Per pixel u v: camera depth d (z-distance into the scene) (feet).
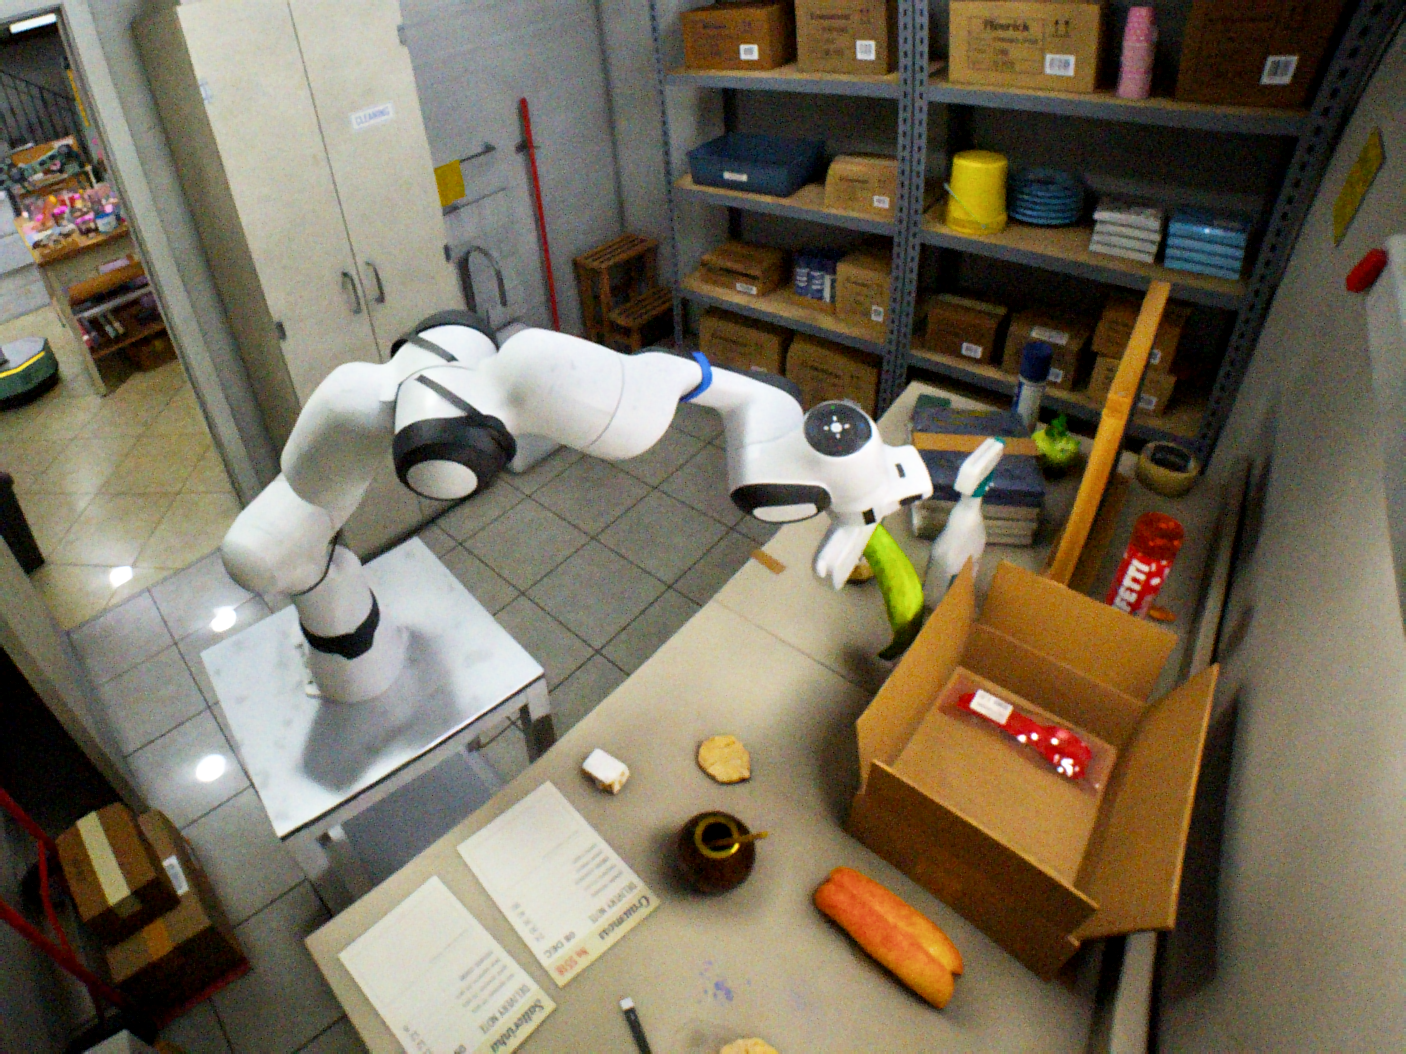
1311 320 2.657
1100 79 4.845
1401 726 1.102
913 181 6.113
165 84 6.529
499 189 9.927
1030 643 2.392
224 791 5.875
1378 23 3.211
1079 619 2.218
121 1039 3.118
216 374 8.143
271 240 6.476
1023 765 2.245
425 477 2.230
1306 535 1.771
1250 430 3.223
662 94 8.154
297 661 3.641
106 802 5.896
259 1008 4.154
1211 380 5.124
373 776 2.991
